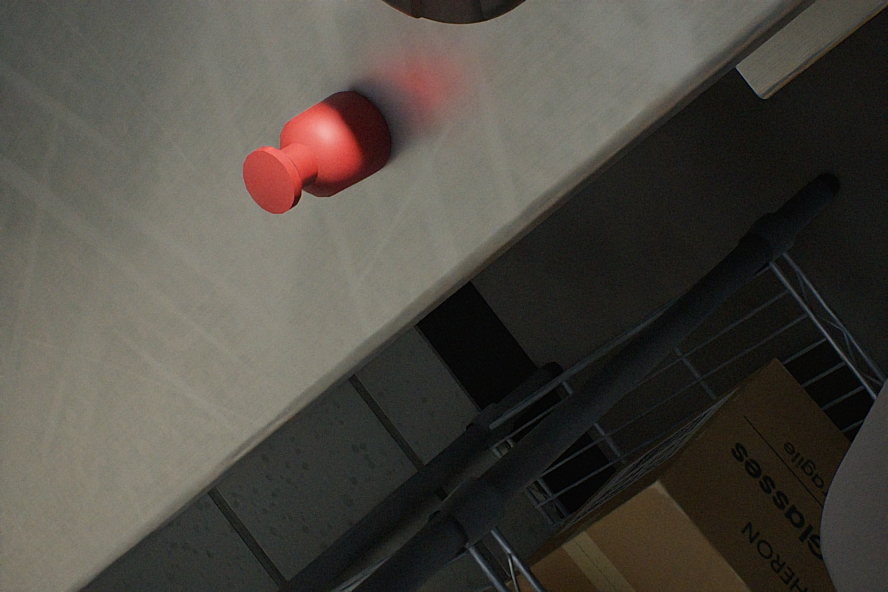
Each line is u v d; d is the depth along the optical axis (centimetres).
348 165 34.3
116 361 45.9
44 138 43.3
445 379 155.4
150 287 43.3
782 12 28.2
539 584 95.3
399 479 146.6
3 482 53.2
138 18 38.8
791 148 133.0
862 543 10.7
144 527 49.0
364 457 145.6
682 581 114.8
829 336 122.5
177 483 46.7
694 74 29.8
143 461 47.3
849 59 126.2
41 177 44.2
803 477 120.0
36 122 43.2
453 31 32.9
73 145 42.6
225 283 41.2
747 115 134.2
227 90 37.9
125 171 41.7
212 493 135.0
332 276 38.5
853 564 10.7
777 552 114.5
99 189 42.8
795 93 130.5
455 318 159.1
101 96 41.0
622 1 30.0
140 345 44.8
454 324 158.7
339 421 145.9
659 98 30.5
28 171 44.4
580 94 31.6
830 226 133.9
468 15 29.5
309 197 37.8
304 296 39.5
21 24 41.7
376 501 144.0
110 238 43.4
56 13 40.6
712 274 117.3
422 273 36.5
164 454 46.5
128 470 48.1
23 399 50.1
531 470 98.1
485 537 149.0
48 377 48.6
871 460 11.0
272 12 35.8
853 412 140.7
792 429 122.2
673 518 112.7
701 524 112.1
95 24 39.9
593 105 31.5
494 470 97.0
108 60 40.2
